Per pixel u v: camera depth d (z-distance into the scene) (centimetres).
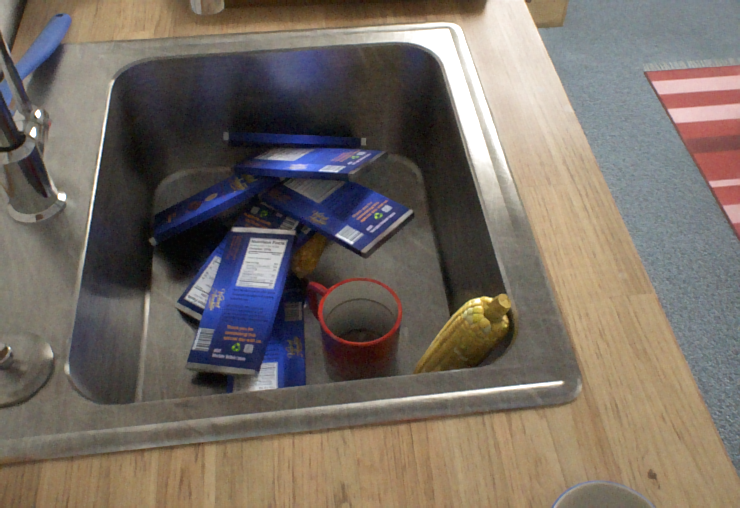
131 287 82.9
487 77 87.2
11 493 55.1
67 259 68.9
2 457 56.5
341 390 60.6
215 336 80.3
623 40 246.6
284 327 83.4
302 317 84.3
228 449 57.5
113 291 76.5
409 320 85.8
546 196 75.1
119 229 81.3
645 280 68.5
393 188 99.2
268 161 89.7
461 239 82.3
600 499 53.8
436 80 90.6
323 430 58.6
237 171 89.7
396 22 94.0
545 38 246.8
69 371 61.9
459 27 92.8
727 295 180.6
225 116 95.4
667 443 58.3
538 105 84.1
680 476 56.6
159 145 96.3
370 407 59.5
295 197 87.1
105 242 76.1
